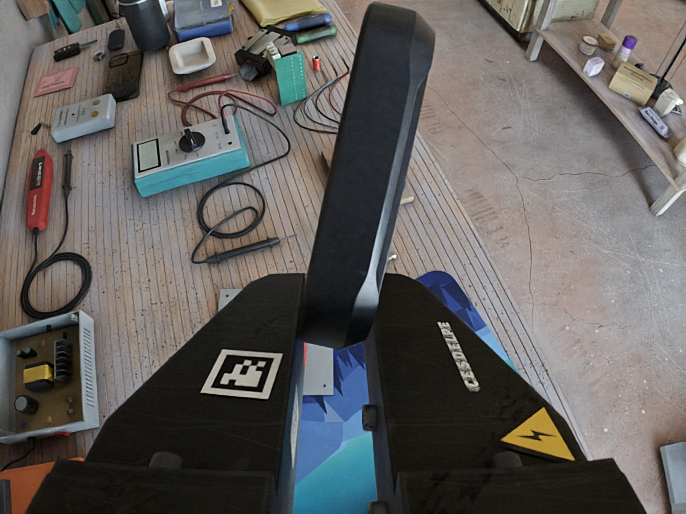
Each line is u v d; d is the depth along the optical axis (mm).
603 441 1246
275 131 702
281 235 603
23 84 818
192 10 886
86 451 463
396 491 59
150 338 533
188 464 66
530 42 2105
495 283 557
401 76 80
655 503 1131
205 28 826
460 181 1772
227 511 52
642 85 1652
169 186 642
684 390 1302
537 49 2110
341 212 83
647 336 1410
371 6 82
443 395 80
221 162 636
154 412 76
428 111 1980
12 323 546
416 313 106
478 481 56
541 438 69
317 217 616
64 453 461
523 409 76
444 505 53
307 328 89
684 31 2409
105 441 69
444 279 561
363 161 82
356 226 83
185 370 87
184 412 76
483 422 74
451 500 53
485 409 77
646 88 1648
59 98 780
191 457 67
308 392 488
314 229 606
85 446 466
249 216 620
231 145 632
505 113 1970
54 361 486
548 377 494
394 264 576
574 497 52
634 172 1785
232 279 572
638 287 1507
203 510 52
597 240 1615
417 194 631
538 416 74
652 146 1599
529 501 52
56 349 496
